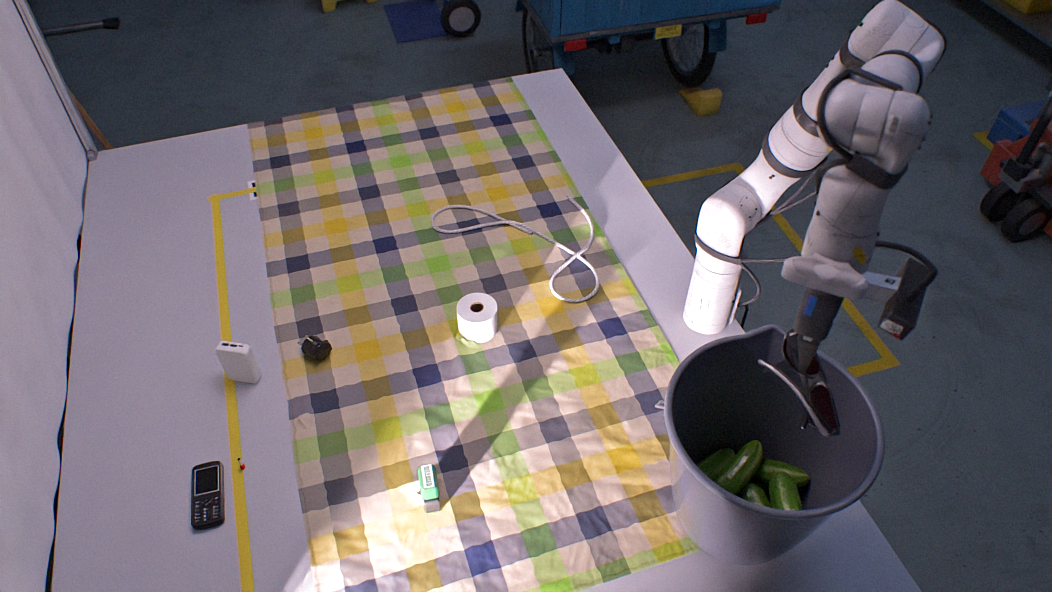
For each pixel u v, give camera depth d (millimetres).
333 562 1229
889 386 2349
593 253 1720
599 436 1393
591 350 1530
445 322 1573
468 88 2179
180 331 1561
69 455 1360
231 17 3950
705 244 1414
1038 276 2676
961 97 3460
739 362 1225
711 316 1520
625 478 1334
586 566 1226
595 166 1937
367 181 1893
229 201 1842
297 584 1204
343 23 3902
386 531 1266
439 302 1616
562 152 1977
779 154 1202
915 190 2999
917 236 2816
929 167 3101
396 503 1301
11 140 1478
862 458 1098
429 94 2157
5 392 1211
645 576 1216
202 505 1279
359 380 1477
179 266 1690
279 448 1374
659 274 1677
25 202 1486
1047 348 2452
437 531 1266
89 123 2374
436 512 1289
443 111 2102
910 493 2099
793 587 1203
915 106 751
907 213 2905
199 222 1790
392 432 1397
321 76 3555
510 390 1462
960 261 2727
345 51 3710
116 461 1353
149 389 1461
